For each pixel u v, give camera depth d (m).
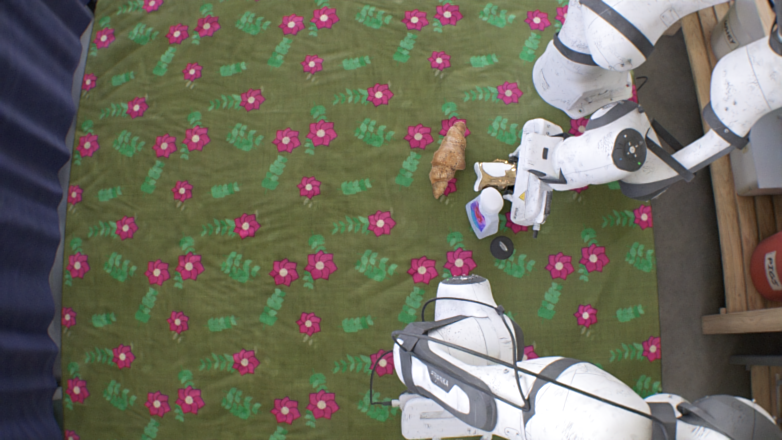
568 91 1.151
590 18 0.879
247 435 1.090
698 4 0.799
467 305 0.836
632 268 1.152
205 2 1.279
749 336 1.907
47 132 1.129
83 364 1.116
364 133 1.211
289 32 1.259
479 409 0.608
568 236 1.166
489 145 1.204
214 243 1.167
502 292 1.145
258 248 1.165
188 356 1.121
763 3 1.361
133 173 1.198
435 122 1.215
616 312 1.134
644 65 2.116
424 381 0.724
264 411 1.100
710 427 0.453
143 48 1.258
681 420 0.478
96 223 1.176
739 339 1.906
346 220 1.175
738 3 1.674
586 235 1.166
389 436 1.090
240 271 1.156
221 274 1.154
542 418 0.536
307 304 1.142
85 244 1.167
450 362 0.684
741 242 1.781
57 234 1.157
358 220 1.175
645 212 1.174
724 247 1.772
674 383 1.880
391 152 1.202
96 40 1.266
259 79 1.237
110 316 1.137
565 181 0.966
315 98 1.227
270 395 1.107
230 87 1.234
